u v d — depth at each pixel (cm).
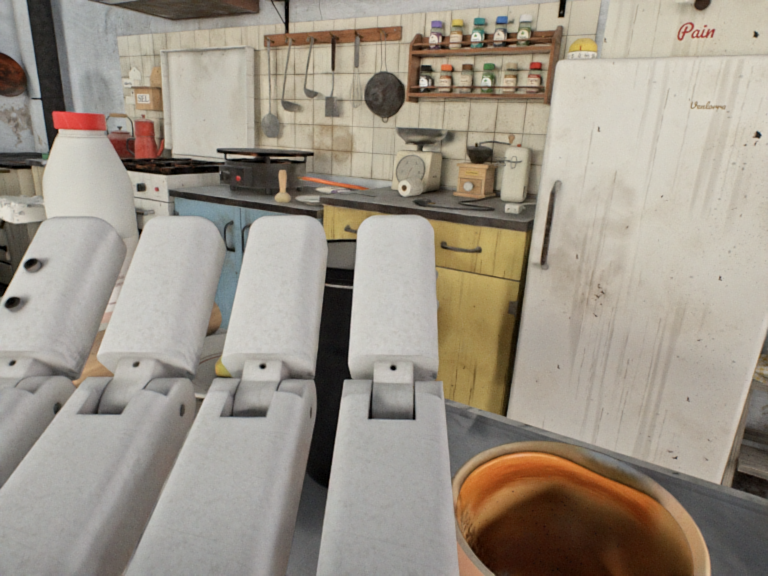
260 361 7.8
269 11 230.5
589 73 118.5
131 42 280.5
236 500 5.7
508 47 174.5
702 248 115.6
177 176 211.9
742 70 104.4
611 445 137.5
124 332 7.9
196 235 9.0
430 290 8.2
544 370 142.0
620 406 133.7
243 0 223.7
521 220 138.3
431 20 194.1
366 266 8.4
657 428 130.3
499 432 43.9
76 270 8.7
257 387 7.4
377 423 6.6
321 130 231.4
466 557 22.6
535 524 30.0
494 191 197.9
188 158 266.4
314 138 234.5
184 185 215.8
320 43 219.0
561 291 134.2
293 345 7.7
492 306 150.2
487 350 154.6
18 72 334.2
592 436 139.6
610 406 135.1
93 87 307.6
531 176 189.4
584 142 122.7
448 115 199.8
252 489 5.9
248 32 238.8
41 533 5.5
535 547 29.5
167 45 267.2
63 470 6.1
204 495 5.8
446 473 6.1
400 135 189.1
